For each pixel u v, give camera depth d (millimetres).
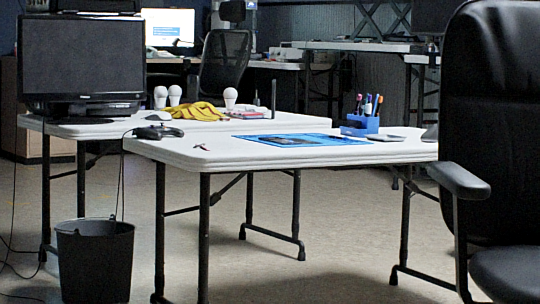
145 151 2869
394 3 6595
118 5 3609
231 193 5679
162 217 3029
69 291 3188
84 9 3530
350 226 4762
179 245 4213
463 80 2035
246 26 7771
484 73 2036
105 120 3435
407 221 3537
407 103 5955
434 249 4269
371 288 3562
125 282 3233
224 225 4699
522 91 2040
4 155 6992
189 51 7949
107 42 3436
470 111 2027
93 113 3616
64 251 3172
